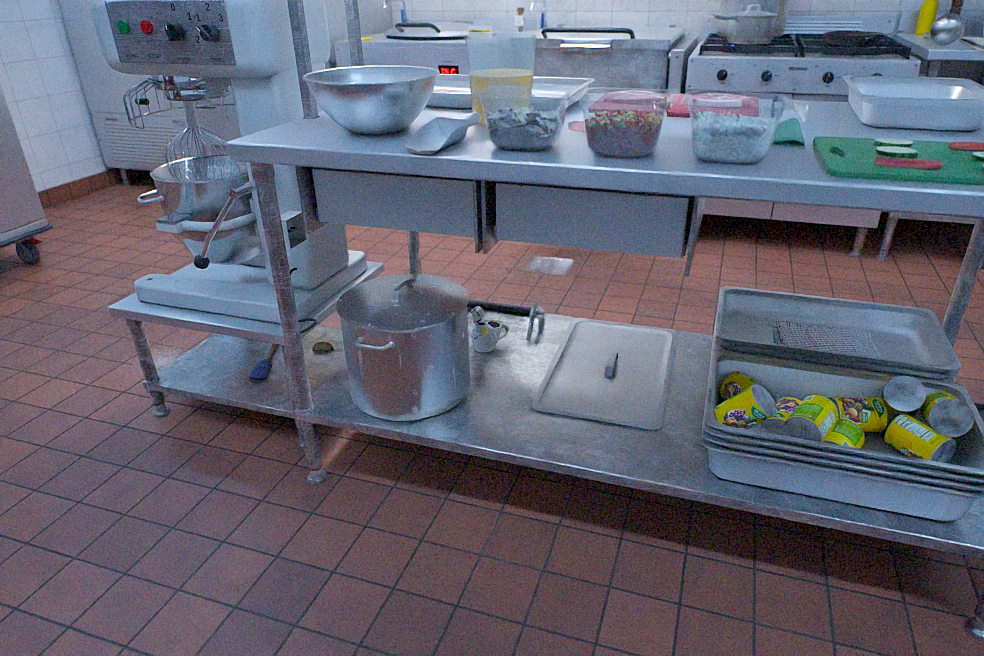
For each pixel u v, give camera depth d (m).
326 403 1.730
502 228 1.382
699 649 1.344
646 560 1.549
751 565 1.531
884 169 1.065
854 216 3.044
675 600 1.449
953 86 1.544
